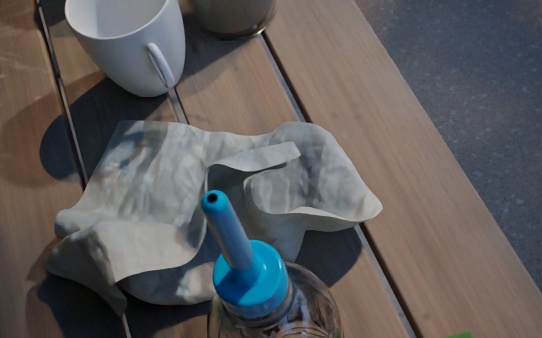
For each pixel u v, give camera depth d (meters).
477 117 1.424
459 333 0.479
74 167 0.604
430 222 0.524
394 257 0.514
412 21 1.579
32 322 0.534
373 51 0.615
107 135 0.615
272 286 0.293
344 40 0.627
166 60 0.578
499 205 1.318
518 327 0.474
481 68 1.484
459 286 0.495
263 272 0.296
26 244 0.571
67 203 0.585
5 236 0.578
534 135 1.382
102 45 0.543
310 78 0.611
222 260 0.303
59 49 0.678
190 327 0.512
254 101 0.608
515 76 1.460
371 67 0.607
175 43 0.576
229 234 0.259
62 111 0.643
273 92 0.610
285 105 0.601
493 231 0.512
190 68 0.639
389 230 0.526
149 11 0.623
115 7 0.614
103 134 0.616
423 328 0.484
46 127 0.631
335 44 0.626
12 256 0.567
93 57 0.567
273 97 0.607
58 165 0.607
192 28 0.664
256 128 0.593
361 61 0.612
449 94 1.463
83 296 0.538
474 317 0.483
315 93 0.602
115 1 0.610
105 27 0.616
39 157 0.614
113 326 0.522
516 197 1.321
